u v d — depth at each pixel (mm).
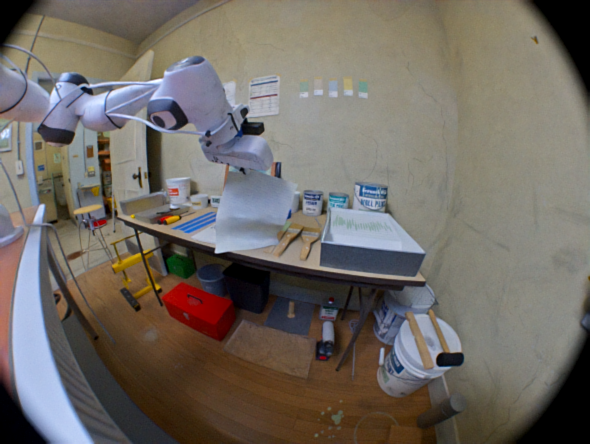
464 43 327
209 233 607
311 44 734
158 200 982
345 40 668
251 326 972
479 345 295
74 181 1853
